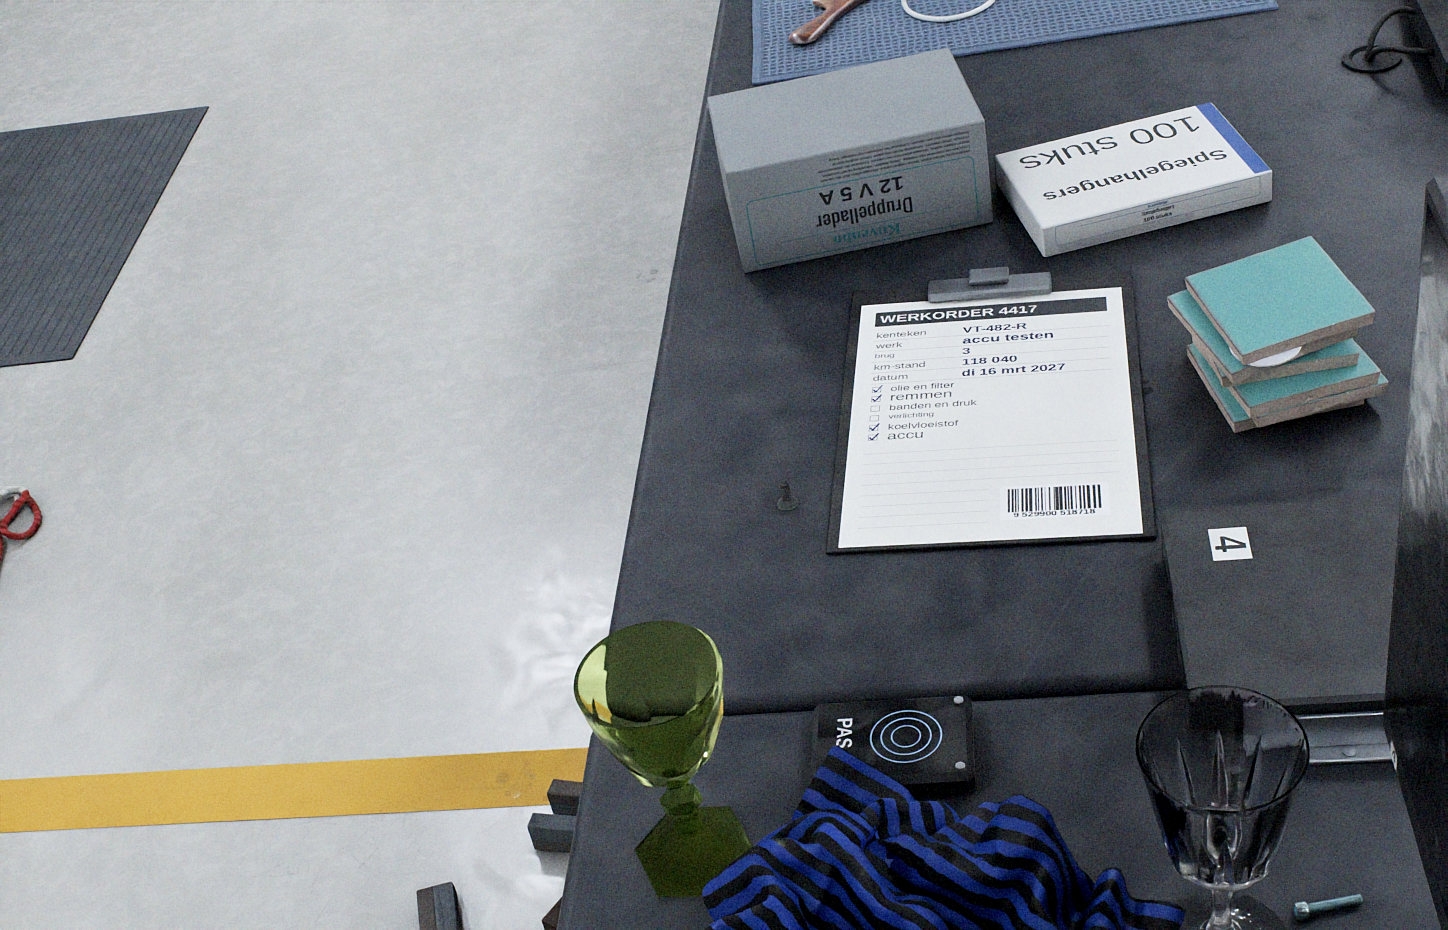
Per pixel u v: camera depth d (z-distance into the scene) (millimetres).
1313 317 1320
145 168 4183
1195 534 1221
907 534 1321
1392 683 925
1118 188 1574
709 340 1551
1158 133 1631
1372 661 1112
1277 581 1176
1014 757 1152
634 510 1398
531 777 2576
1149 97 1741
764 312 1570
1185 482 1322
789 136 1588
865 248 1620
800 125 1600
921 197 1595
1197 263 1524
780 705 1224
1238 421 1347
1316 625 1142
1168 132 1630
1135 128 1644
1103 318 1481
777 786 1165
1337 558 1183
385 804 2580
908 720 1165
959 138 1565
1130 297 1498
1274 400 1323
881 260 1602
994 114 1763
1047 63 1823
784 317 1559
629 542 1370
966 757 1134
